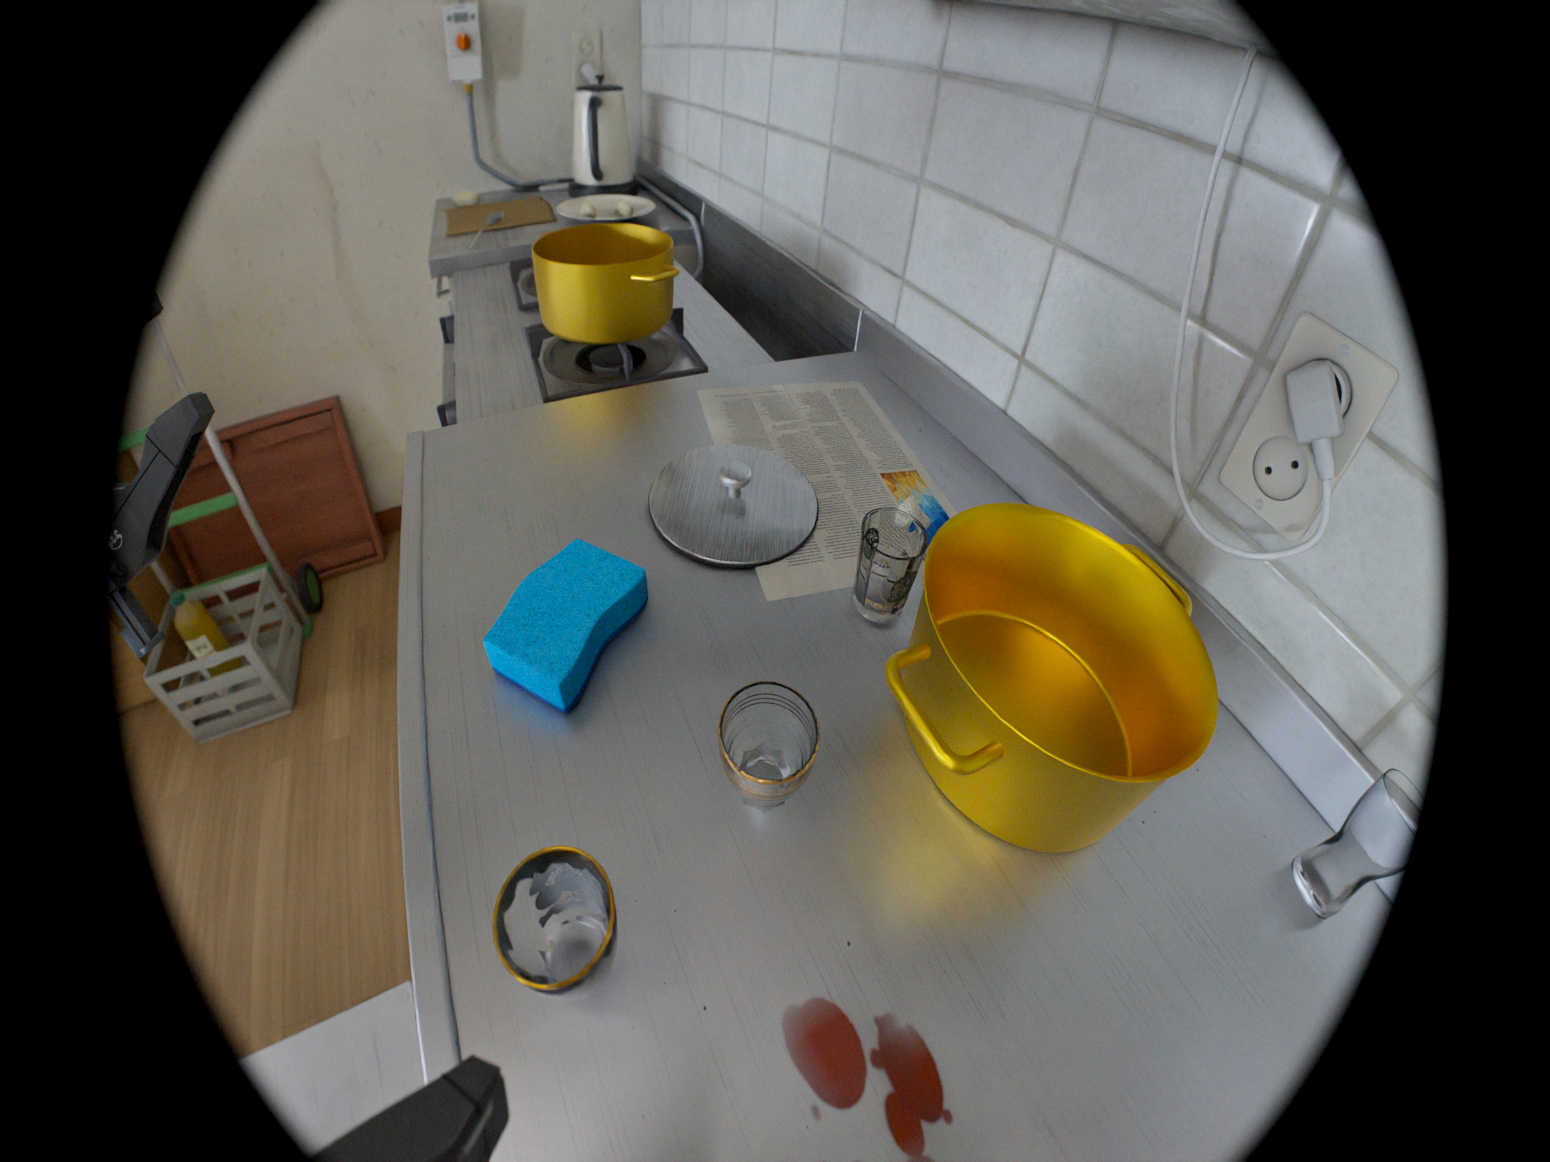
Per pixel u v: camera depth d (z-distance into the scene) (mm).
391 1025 476
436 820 270
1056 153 414
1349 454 271
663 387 603
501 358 679
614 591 357
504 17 1059
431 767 289
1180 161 327
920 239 589
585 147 1146
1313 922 265
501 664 324
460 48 1001
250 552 1346
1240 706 365
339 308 1227
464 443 500
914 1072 220
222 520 1271
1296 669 333
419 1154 86
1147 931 265
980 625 407
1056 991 245
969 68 464
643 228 692
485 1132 101
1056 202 429
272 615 1248
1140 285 384
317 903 921
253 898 893
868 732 339
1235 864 292
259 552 1361
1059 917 270
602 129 1128
